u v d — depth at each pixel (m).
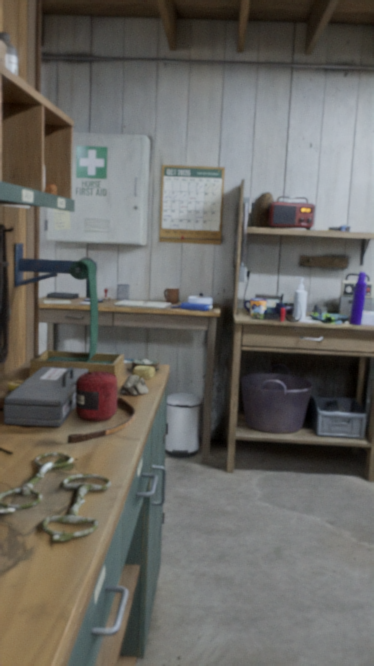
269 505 3.080
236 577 2.415
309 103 3.674
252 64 3.631
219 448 3.875
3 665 0.654
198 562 2.513
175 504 3.043
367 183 3.729
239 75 3.670
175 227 3.813
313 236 3.800
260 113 3.697
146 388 1.784
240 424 3.663
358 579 2.440
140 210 3.600
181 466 3.545
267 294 3.683
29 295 2.149
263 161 3.738
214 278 3.861
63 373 1.692
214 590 2.319
